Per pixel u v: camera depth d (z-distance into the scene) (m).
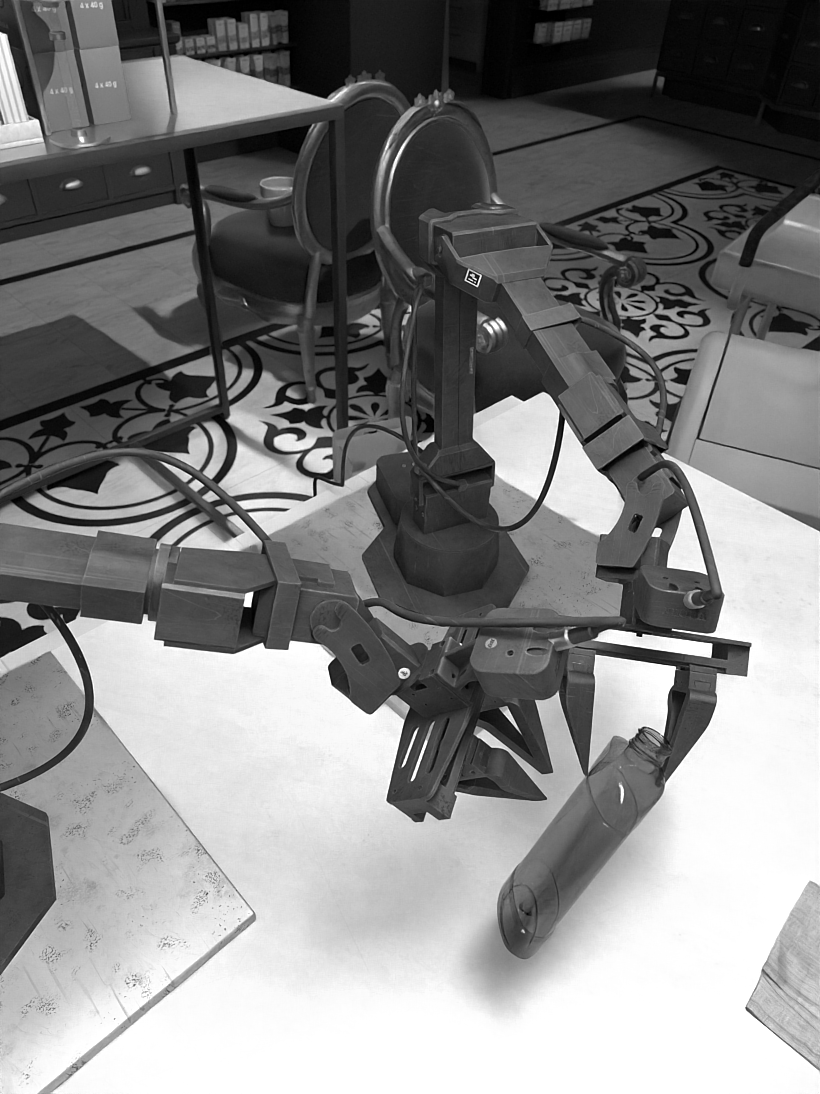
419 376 2.175
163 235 3.881
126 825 0.741
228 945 0.676
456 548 0.931
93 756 0.796
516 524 0.739
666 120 6.005
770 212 1.707
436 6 4.609
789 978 0.666
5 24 1.341
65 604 0.435
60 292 3.350
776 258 2.050
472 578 0.966
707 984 0.666
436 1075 0.609
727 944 0.691
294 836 0.753
